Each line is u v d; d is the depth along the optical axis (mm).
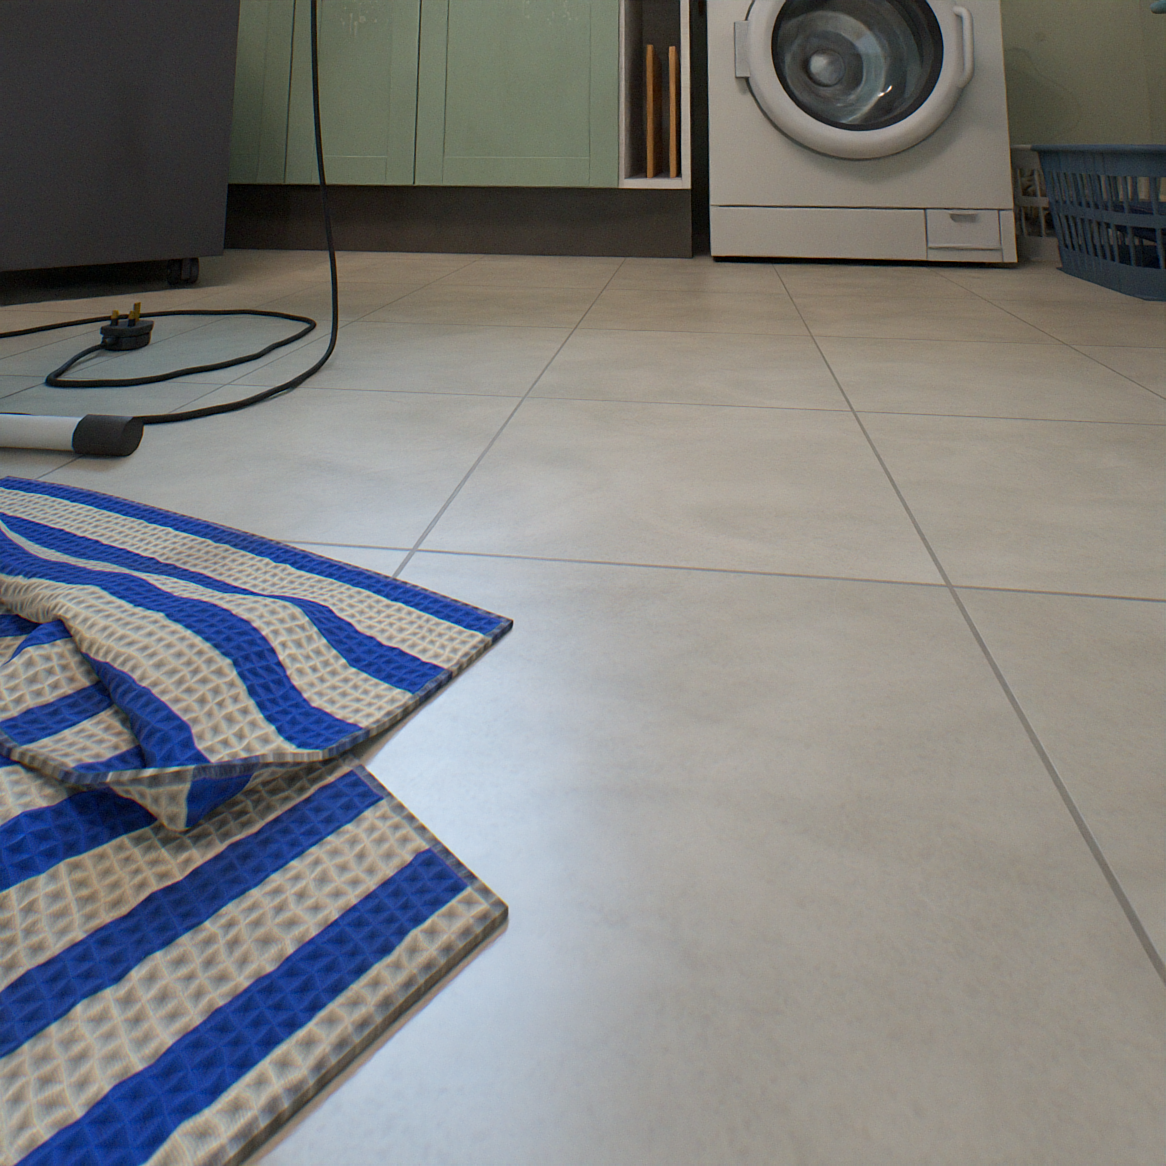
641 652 394
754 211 1710
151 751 303
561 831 291
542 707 355
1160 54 2144
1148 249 1646
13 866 263
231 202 1913
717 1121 205
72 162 1278
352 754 327
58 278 1474
